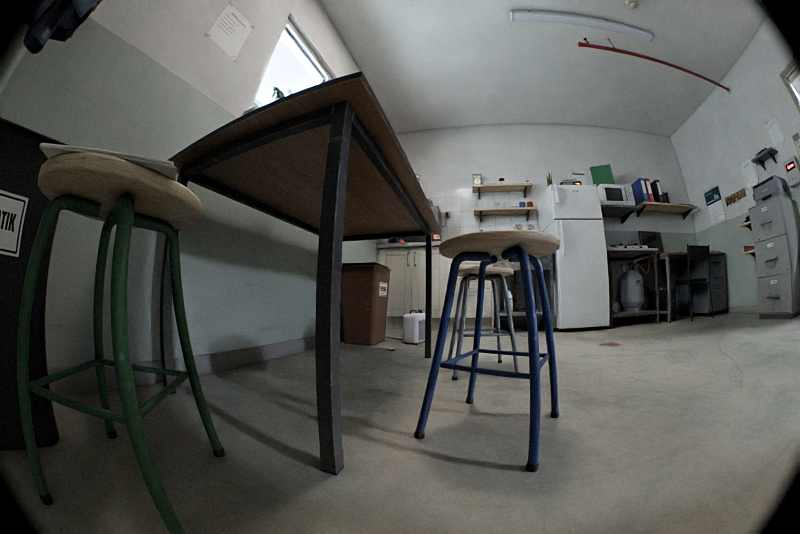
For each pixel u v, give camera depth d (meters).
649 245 2.240
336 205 0.431
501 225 2.967
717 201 1.568
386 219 1.286
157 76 0.513
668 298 1.774
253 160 0.667
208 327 0.852
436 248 2.592
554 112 2.659
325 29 1.556
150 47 0.433
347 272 1.840
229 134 0.523
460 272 1.080
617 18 1.065
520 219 2.909
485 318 2.438
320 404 0.396
